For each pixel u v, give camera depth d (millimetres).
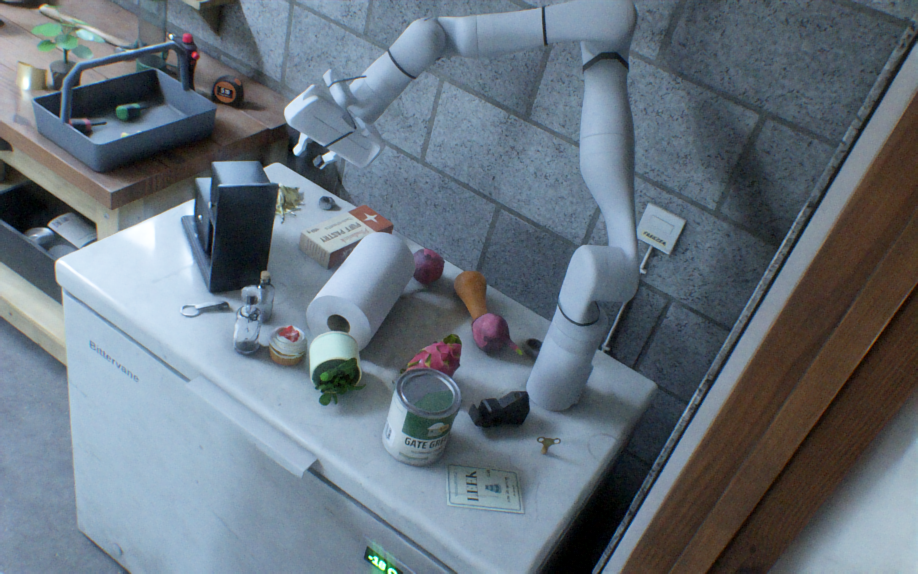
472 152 1919
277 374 1424
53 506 2068
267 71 2155
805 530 880
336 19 1966
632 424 1543
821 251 680
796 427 745
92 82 1978
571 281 1378
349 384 1405
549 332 1457
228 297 1546
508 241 1970
